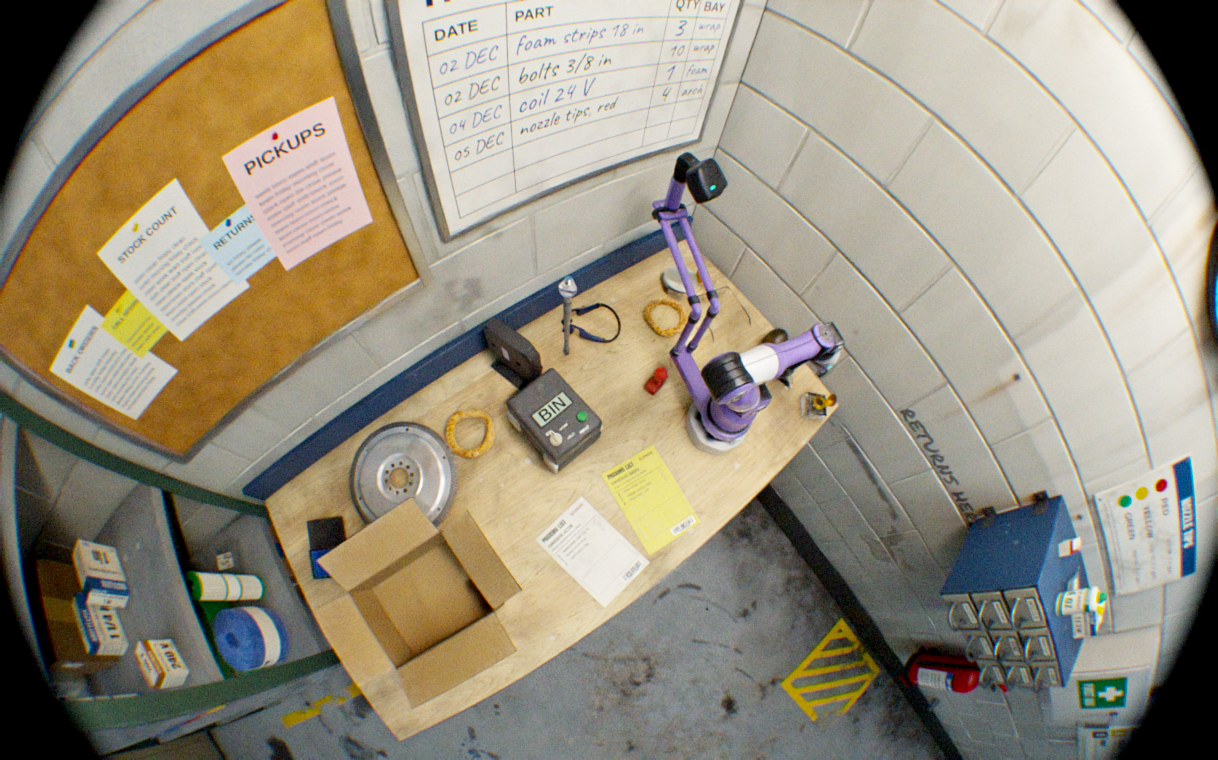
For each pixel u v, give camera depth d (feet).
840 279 2.714
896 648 4.154
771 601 5.168
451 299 2.535
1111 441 0.993
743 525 5.630
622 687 4.516
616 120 2.059
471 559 2.165
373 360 2.442
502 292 2.861
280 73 0.736
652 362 3.299
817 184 2.402
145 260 0.742
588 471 2.892
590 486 2.849
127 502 1.132
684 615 5.025
